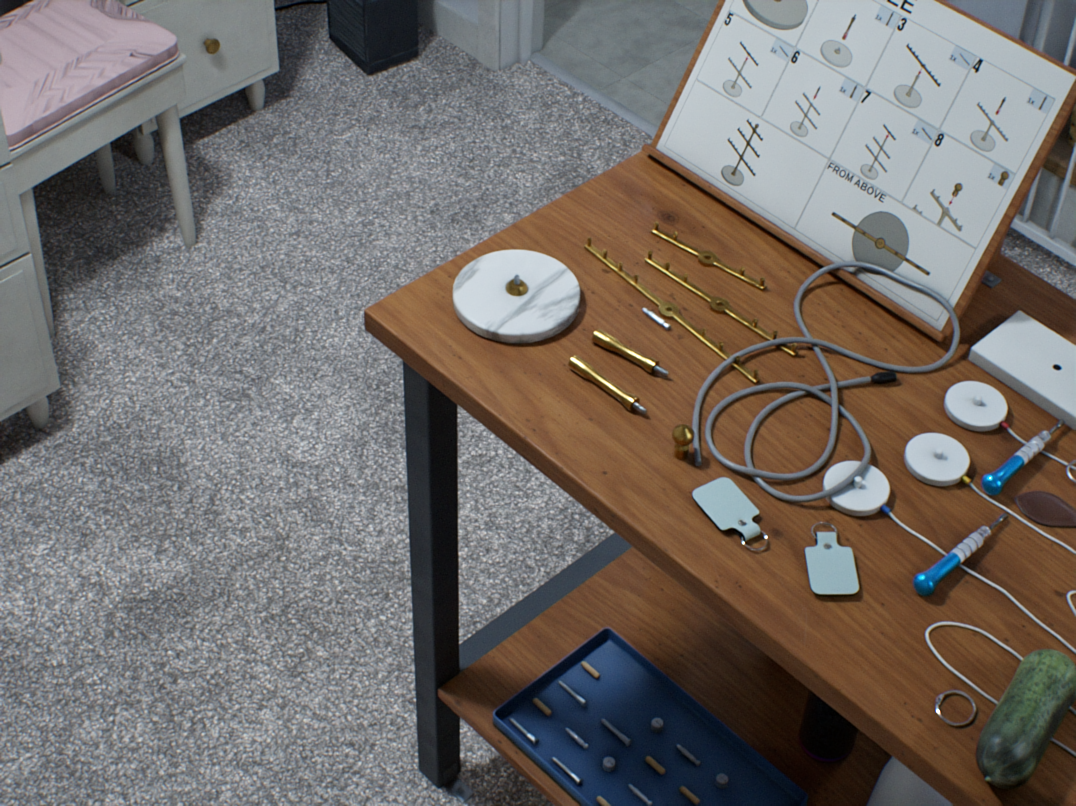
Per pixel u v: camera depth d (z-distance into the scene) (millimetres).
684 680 2248
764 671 2260
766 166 1926
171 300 3116
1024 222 3222
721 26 1959
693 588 1585
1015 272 1889
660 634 2301
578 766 2147
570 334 1800
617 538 2444
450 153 3447
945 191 1794
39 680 2510
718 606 1567
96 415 2904
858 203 1857
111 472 2811
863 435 1694
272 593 2640
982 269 1770
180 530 2726
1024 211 3306
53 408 2913
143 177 3374
